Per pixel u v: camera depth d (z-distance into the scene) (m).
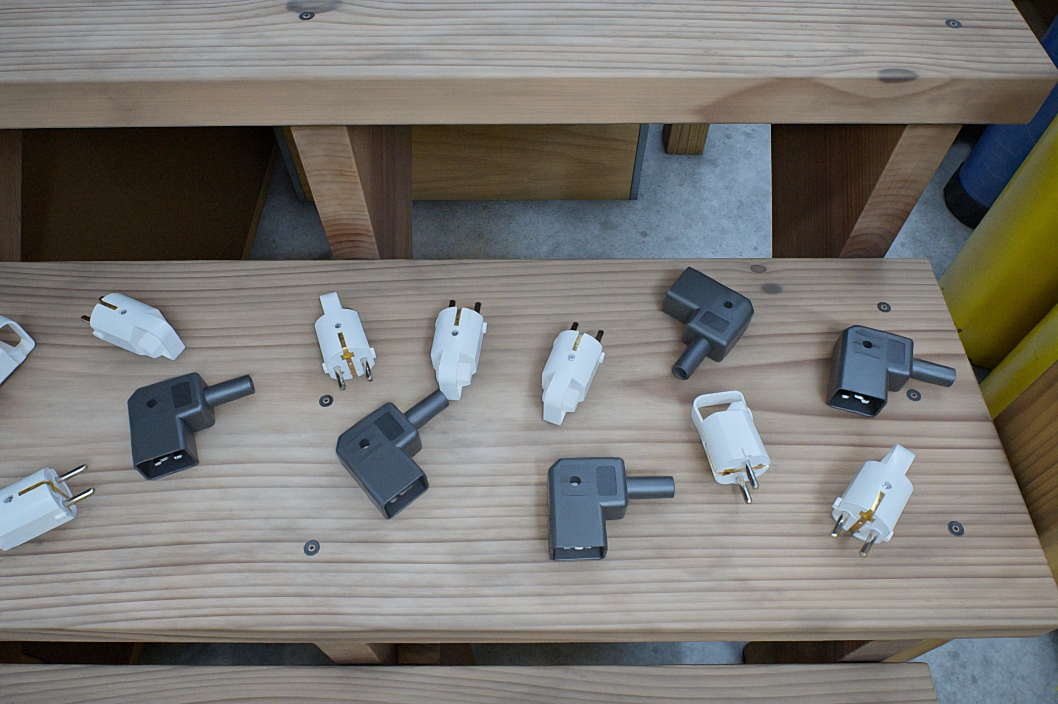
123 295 0.529
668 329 0.547
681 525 0.463
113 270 0.581
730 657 1.125
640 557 0.452
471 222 1.633
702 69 0.434
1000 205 1.243
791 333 0.545
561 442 0.496
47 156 0.905
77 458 0.490
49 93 0.440
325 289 0.569
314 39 0.451
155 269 0.581
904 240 1.601
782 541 0.457
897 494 0.438
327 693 0.573
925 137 0.490
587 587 0.442
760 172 1.720
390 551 0.454
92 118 0.455
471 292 0.567
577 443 0.495
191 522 0.465
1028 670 1.111
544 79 0.434
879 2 0.473
